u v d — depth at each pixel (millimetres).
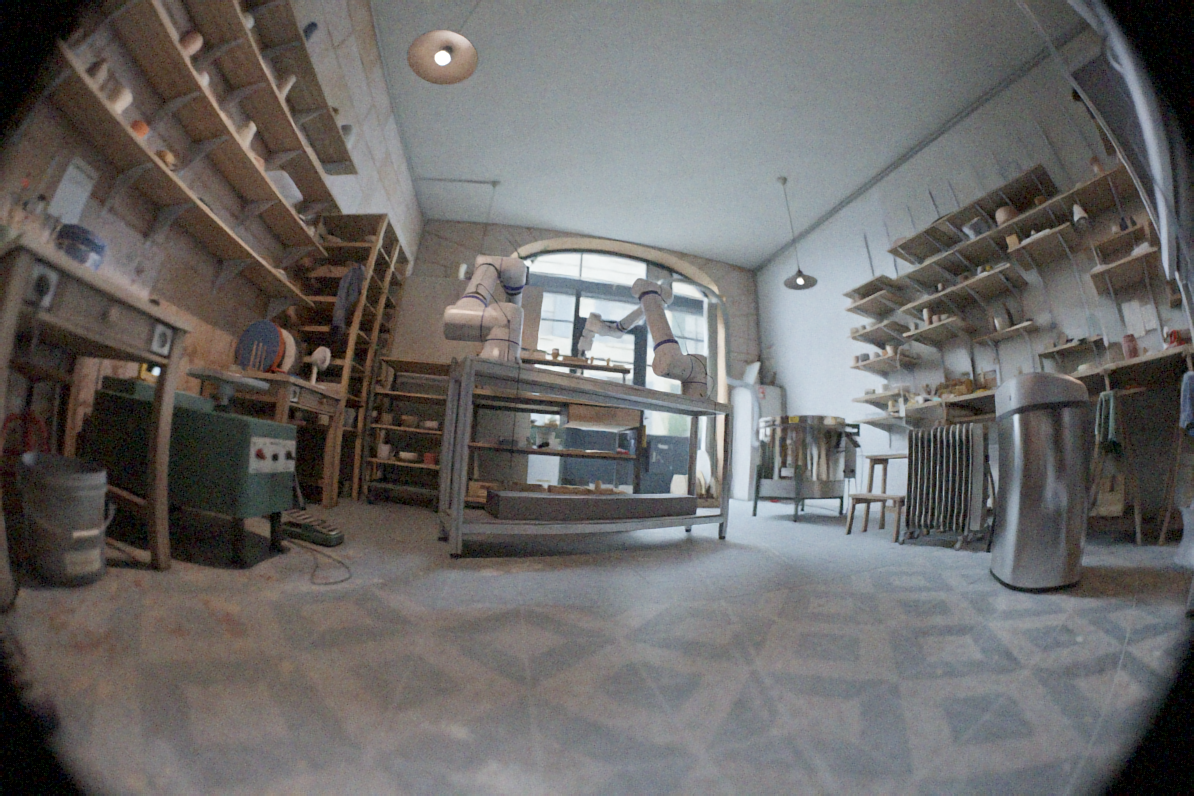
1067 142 837
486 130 3179
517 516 1556
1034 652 318
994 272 1602
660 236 5063
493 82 2564
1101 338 900
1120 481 564
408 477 2724
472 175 3891
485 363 1493
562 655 695
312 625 589
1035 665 280
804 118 2586
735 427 5023
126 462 559
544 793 296
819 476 2697
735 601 1043
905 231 2773
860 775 253
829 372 3961
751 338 5452
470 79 2505
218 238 1060
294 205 1765
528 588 1118
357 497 2242
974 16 810
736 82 2381
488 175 3906
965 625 563
